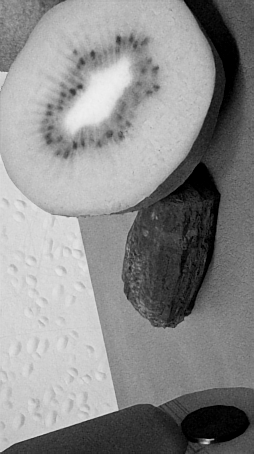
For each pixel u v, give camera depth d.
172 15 0.280
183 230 0.310
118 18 0.286
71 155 0.286
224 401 0.127
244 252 0.309
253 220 0.299
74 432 0.123
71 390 0.497
